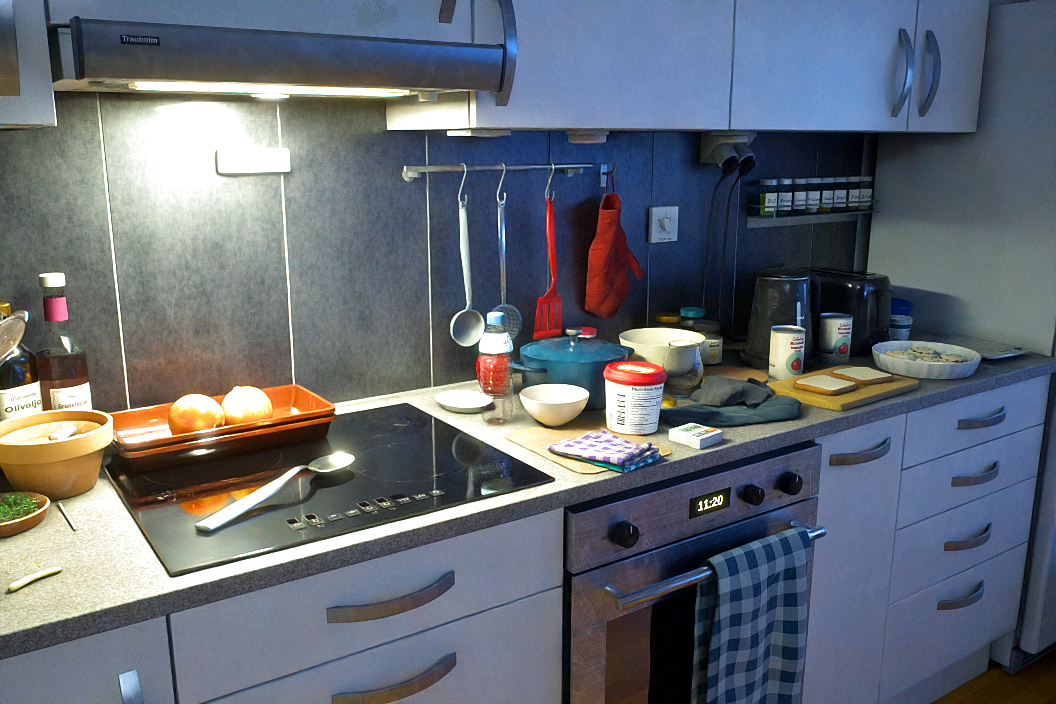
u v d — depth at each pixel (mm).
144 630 1096
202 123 1592
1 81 1121
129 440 1552
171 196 1586
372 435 1632
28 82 1147
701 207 2299
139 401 1620
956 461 2077
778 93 1902
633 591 1462
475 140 1902
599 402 1792
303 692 1235
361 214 1790
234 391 1544
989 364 2169
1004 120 2285
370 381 1870
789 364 2018
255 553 1170
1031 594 2382
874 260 2648
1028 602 2391
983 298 2390
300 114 1686
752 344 2152
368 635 1277
